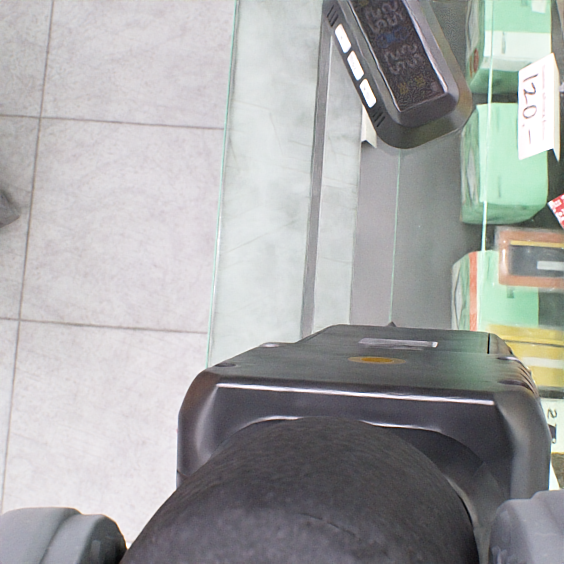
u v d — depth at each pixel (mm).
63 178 1448
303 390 124
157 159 1451
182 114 1459
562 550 82
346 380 126
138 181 1447
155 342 1420
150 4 1479
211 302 473
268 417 125
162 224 1440
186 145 1453
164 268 1432
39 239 1438
